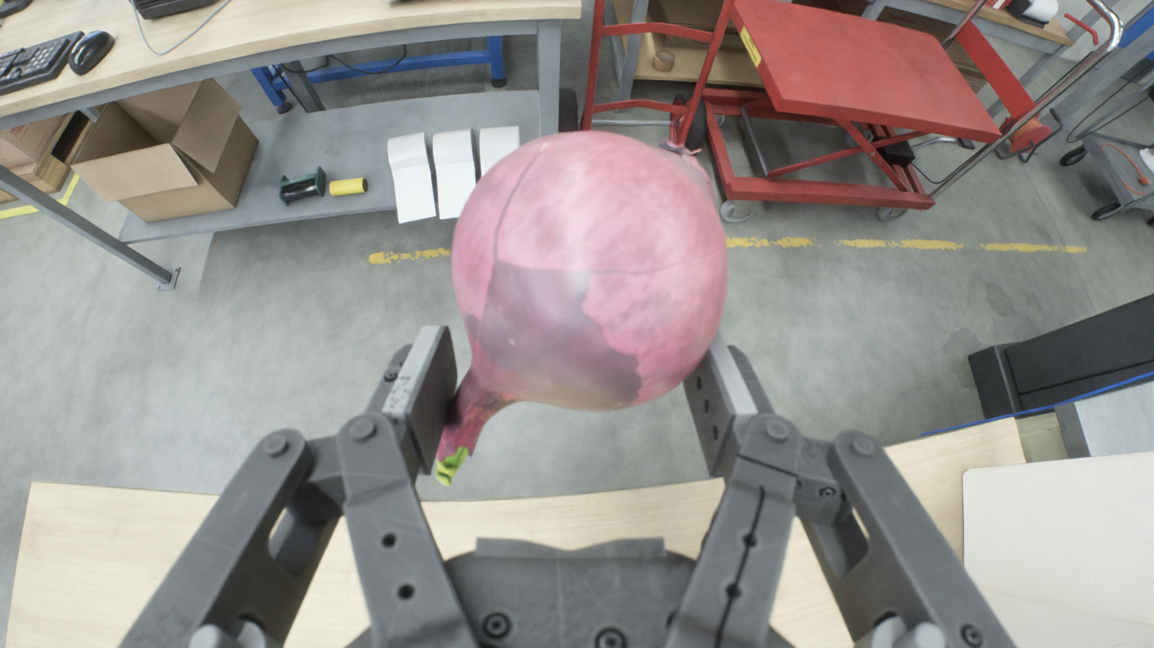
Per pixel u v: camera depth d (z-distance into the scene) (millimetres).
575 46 1804
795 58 1001
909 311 1416
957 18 1172
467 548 312
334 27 564
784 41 1028
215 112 975
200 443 1103
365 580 51
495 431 1195
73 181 1435
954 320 1418
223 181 1059
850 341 1356
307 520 81
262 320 1262
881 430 1249
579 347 81
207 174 987
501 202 84
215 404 1151
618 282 77
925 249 1529
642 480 1169
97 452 1050
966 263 1525
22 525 928
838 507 80
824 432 1240
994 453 357
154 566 276
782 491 71
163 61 534
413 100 1303
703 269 83
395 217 1423
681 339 83
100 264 1294
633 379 86
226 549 56
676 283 79
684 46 1636
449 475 121
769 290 1404
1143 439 349
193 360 1194
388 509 61
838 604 71
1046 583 233
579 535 321
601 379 86
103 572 267
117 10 602
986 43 1024
